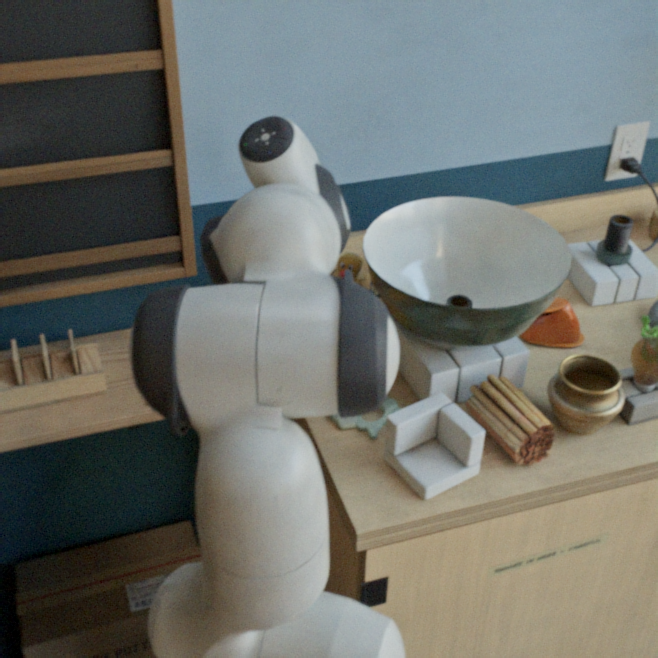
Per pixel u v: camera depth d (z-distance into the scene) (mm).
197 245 1647
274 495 716
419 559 1336
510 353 1444
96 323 1676
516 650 1568
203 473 733
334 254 852
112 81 1418
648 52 1711
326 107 1570
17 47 1349
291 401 744
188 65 1455
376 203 1715
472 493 1314
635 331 1618
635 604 1602
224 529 737
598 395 1350
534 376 1518
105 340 1671
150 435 1869
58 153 1457
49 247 1545
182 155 1501
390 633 898
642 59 1716
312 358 729
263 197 800
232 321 734
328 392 740
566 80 1690
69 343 1663
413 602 1393
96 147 1470
